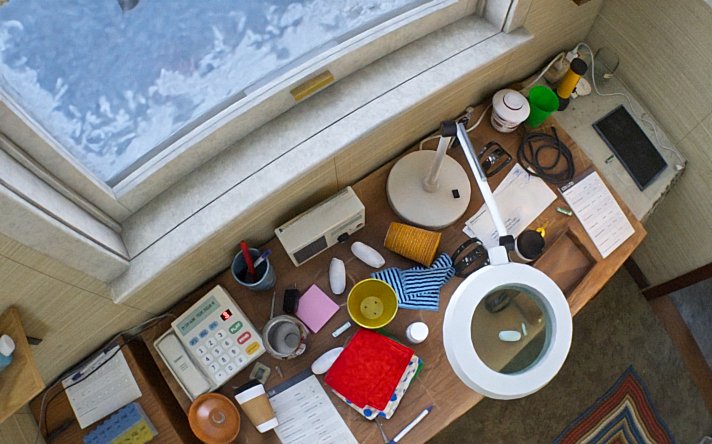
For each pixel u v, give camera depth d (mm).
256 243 969
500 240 588
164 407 841
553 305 540
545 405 1496
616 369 1521
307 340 811
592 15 1056
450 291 926
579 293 912
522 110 963
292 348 886
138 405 794
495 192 997
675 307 1586
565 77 995
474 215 978
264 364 879
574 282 915
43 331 635
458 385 858
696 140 985
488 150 1036
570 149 1035
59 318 645
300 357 844
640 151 1045
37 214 417
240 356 856
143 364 889
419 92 762
